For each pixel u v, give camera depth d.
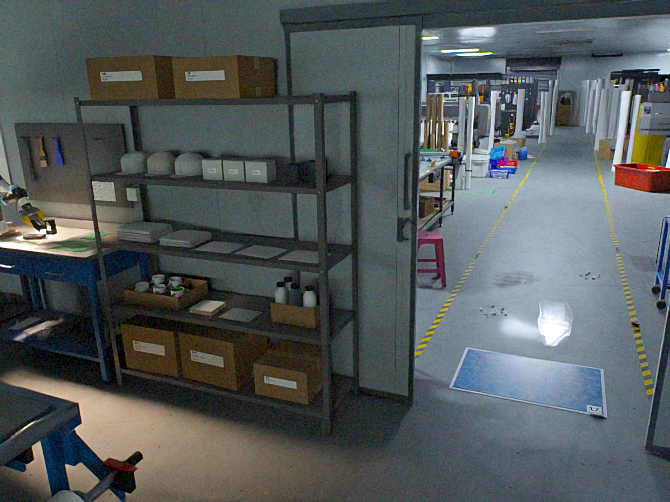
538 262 5.825
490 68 24.466
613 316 4.457
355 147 2.949
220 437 3.021
